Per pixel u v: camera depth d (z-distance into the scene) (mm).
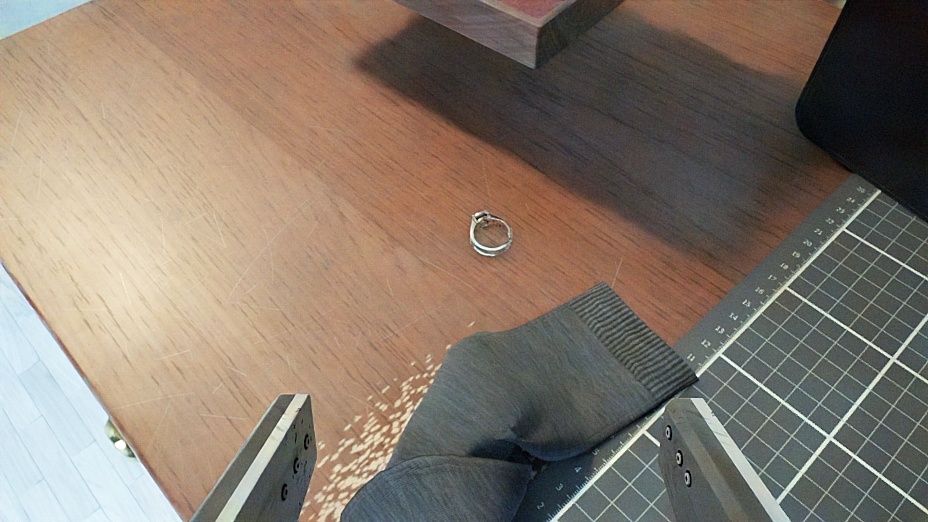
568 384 258
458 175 334
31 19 1456
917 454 237
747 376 258
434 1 290
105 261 307
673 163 335
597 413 248
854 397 252
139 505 1132
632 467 238
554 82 378
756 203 317
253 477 122
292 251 307
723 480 121
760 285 284
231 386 265
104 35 420
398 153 346
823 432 243
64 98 382
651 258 299
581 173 333
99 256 309
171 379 268
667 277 292
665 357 262
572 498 231
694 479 132
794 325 272
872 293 280
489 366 248
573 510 229
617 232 309
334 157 345
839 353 263
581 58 391
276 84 384
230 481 121
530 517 228
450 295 289
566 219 314
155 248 311
